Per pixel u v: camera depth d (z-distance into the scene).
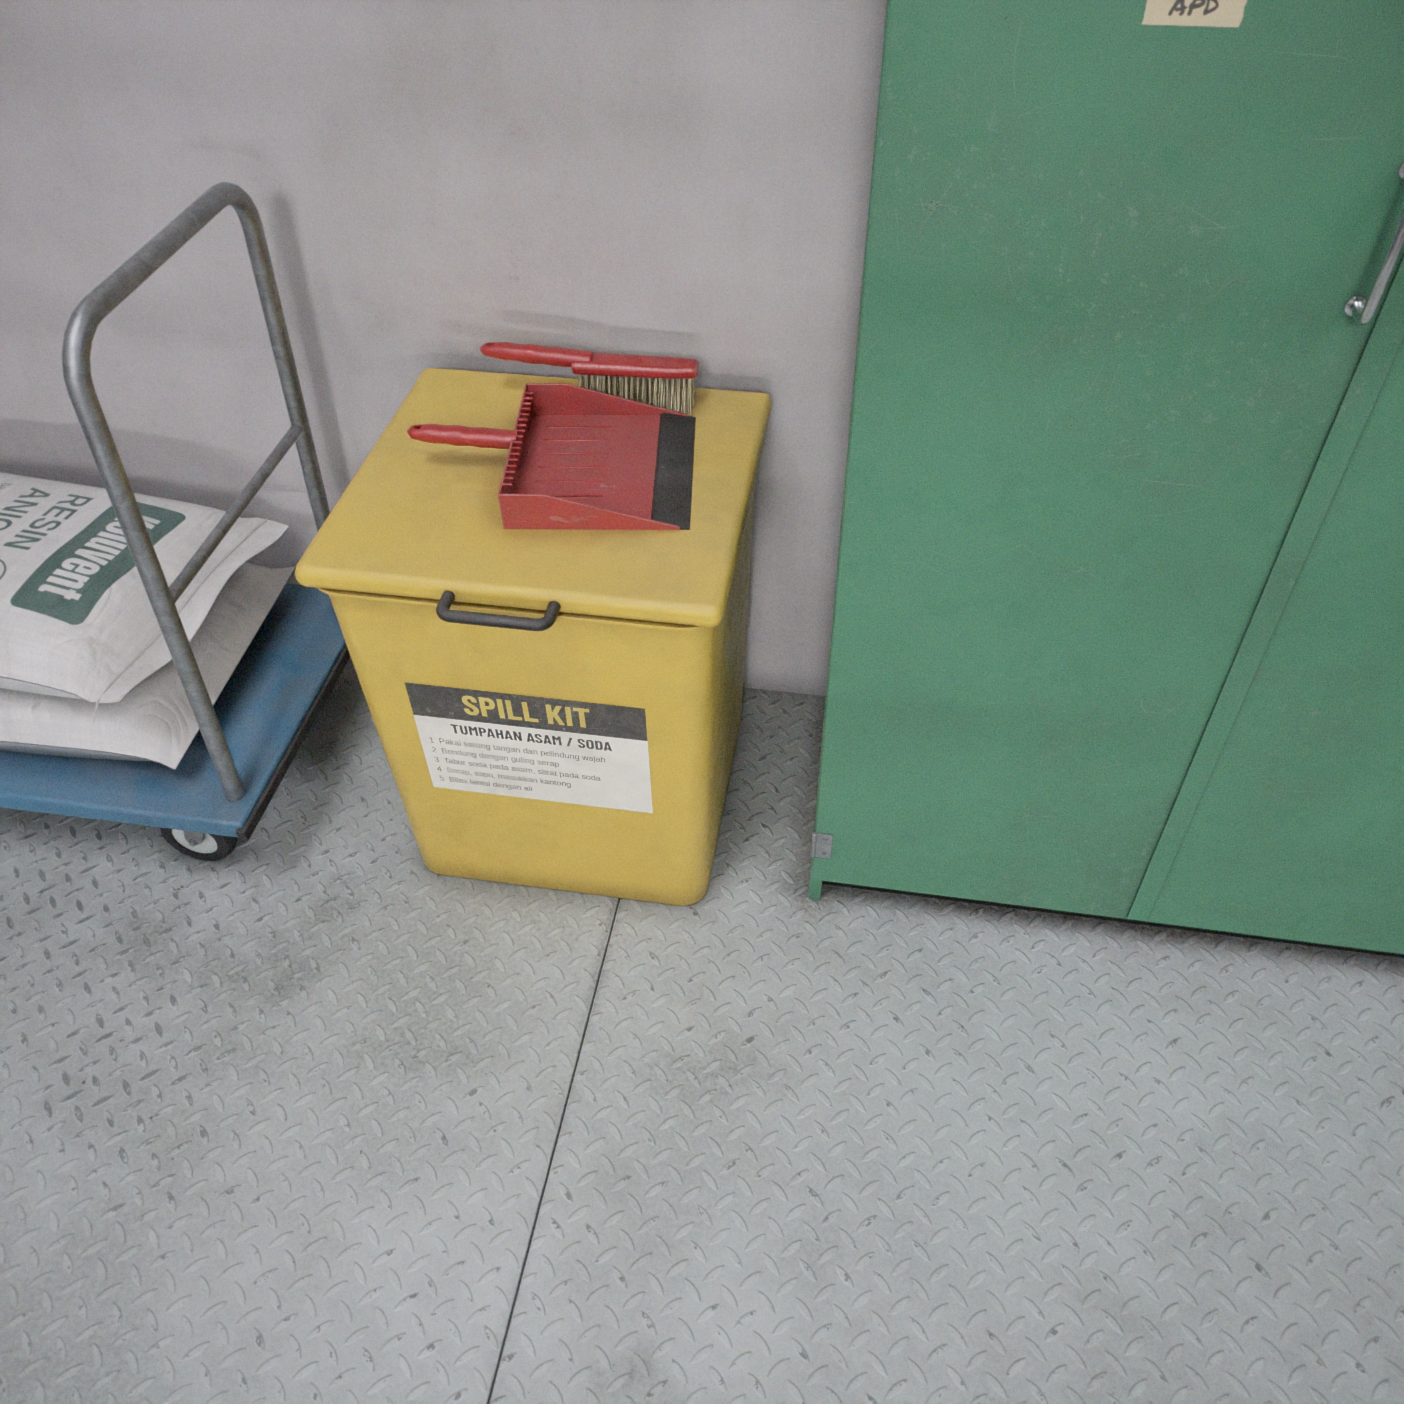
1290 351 1.020
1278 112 0.895
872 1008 1.588
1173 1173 1.427
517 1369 1.284
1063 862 1.536
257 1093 1.513
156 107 1.488
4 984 1.632
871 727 1.421
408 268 1.585
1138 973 1.622
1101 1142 1.455
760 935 1.672
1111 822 1.468
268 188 1.539
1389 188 0.919
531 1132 1.472
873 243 1.013
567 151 1.442
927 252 1.011
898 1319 1.315
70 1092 1.518
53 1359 1.298
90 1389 1.277
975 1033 1.561
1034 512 1.174
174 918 1.705
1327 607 1.196
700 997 1.603
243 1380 1.280
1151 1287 1.336
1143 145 0.925
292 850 1.790
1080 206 0.964
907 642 1.318
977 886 1.599
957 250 1.005
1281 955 1.640
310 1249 1.376
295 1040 1.566
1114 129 0.921
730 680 1.651
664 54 1.348
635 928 1.683
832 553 1.799
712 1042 1.556
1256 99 0.891
